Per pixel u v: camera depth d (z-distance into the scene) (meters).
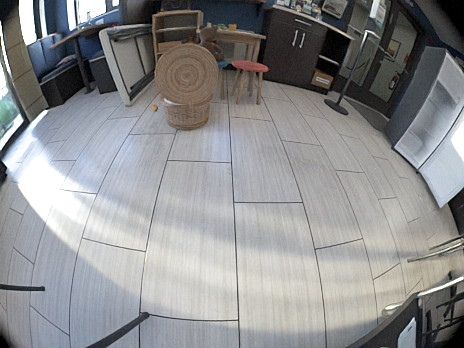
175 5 0.982
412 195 0.712
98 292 0.307
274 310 0.352
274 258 0.455
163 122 0.841
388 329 0.152
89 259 0.363
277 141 0.822
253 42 0.901
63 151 0.641
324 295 0.373
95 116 0.878
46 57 0.667
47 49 0.612
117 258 0.392
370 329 0.251
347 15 0.867
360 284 0.381
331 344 0.254
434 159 0.676
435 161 0.666
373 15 0.454
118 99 1.044
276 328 0.315
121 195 0.533
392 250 0.456
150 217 0.498
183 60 0.517
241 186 0.617
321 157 0.789
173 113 0.721
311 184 0.659
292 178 0.669
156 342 0.258
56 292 0.242
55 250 0.334
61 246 0.353
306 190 0.635
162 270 0.399
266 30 1.114
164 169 0.631
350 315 0.312
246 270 0.427
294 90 1.460
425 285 0.276
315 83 1.484
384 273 0.392
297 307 0.355
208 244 0.468
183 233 0.480
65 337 0.147
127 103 0.916
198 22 0.888
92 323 0.233
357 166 0.794
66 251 0.350
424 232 0.503
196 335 0.292
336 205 0.600
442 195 0.578
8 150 0.578
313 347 0.260
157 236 0.462
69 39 0.624
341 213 0.576
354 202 0.619
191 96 0.653
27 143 0.664
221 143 0.763
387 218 0.570
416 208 0.633
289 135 0.876
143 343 0.246
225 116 0.926
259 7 1.002
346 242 0.493
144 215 0.499
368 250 0.467
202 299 0.363
